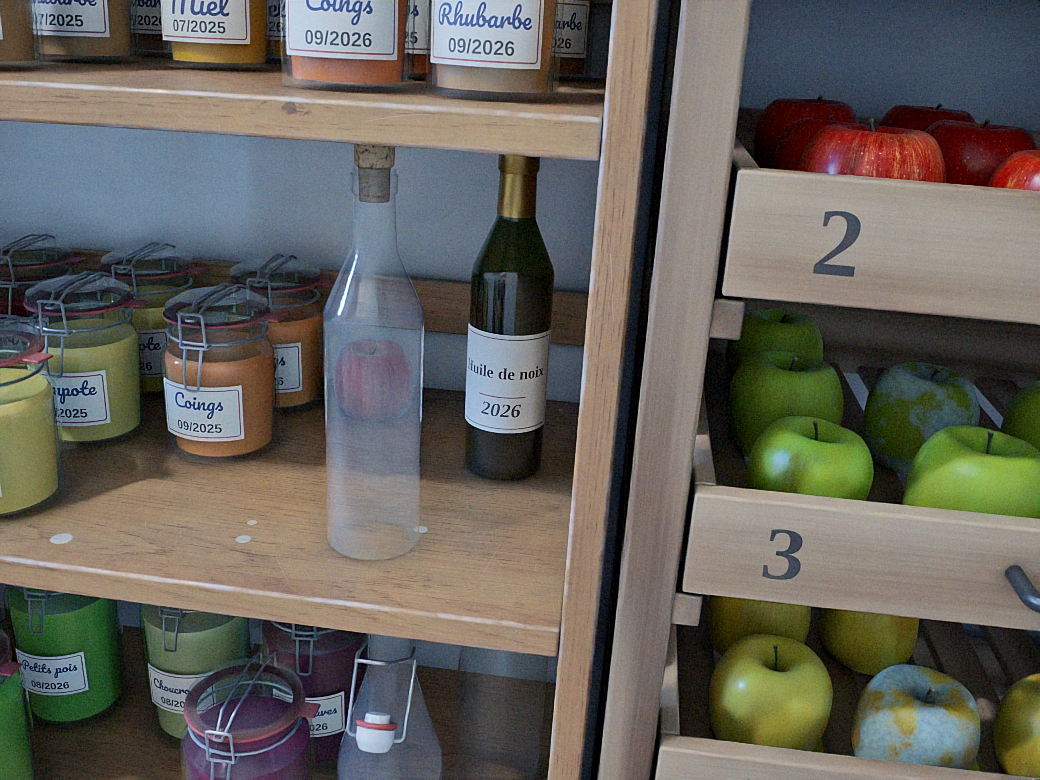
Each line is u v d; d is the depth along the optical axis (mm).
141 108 506
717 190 444
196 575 617
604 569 1017
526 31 511
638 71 468
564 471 792
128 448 785
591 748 1102
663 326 470
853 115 694
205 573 620
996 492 518
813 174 440
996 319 448
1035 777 594
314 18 515
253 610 610
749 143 819
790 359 674
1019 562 489
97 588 620
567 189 884
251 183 920
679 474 496
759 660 621
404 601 604
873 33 805
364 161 570
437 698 1020
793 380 636
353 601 601
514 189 702
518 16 506
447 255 920
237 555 643
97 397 764
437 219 909
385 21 522
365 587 616
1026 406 650
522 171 696
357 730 665
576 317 898
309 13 515
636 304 913
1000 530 485
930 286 447
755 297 460
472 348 743
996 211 431
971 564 493
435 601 606
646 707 549
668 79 796
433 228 912
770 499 497
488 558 658
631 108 475
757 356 667
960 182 574
